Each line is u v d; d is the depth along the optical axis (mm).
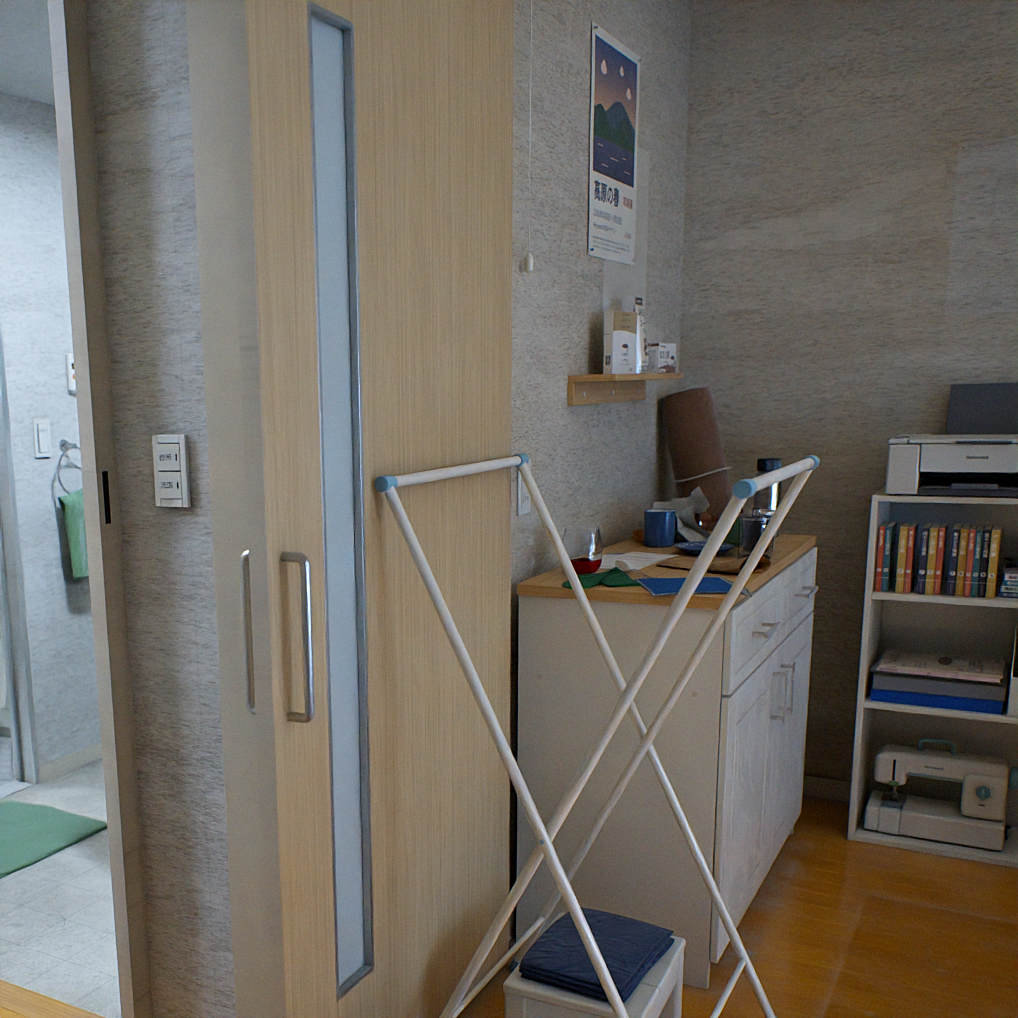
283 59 1519
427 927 2141
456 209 1988
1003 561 3049
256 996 1862
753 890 2644
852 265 3139
